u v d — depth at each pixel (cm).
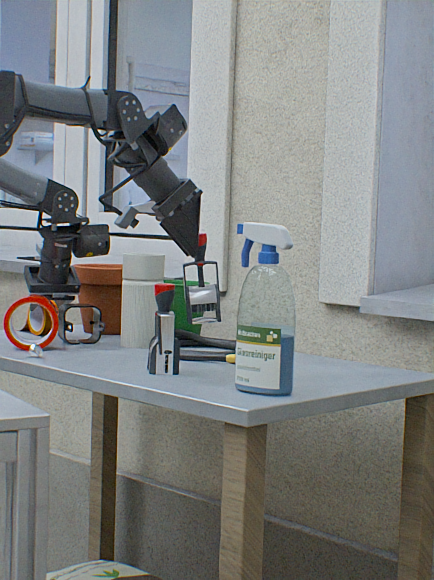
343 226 196.5
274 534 209.2
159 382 160.2
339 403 155.2
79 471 253.2
